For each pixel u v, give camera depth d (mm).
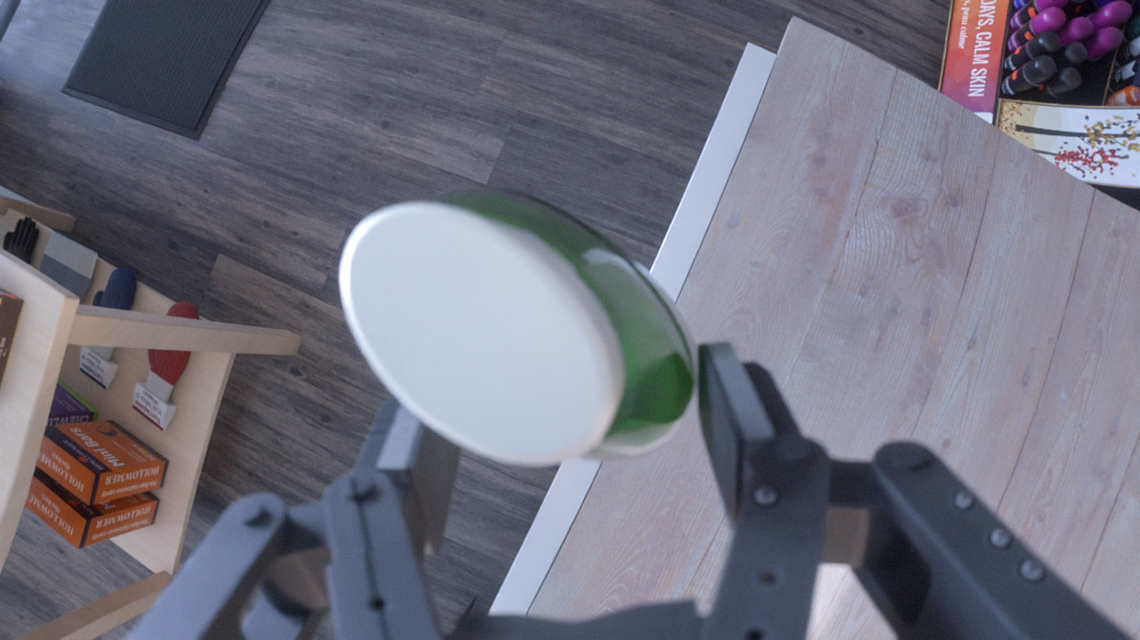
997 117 1028
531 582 518
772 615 62
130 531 1019
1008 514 479
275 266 1376
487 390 87
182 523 1094
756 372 126
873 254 516
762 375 125
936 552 72
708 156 539
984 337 499
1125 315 485
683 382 131
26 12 1557
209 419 1108
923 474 84
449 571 1280
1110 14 917
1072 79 909
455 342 88
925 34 1299
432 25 1400
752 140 534
